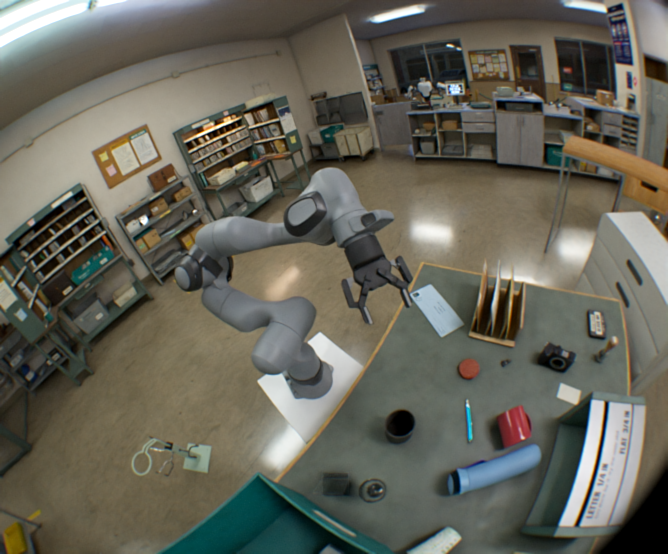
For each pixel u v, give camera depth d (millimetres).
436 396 558
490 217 2193
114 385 1833
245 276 2805
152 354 2118
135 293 2901
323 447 547
